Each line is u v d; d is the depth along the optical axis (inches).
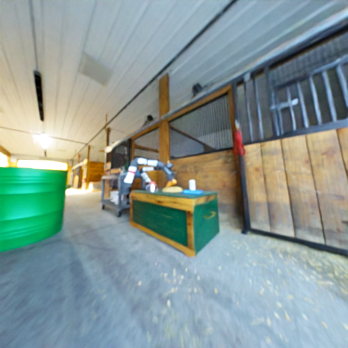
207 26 59.62
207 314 17.56
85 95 113.67
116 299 19.91
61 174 48.12
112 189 138.33
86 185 253.95
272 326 16.05
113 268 26.99
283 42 71.17
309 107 131.19
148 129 100.84
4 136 212.40
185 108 73.75
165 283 22.92
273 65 43.51
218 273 25.27
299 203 35.46
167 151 81.76
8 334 15.46
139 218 48.10
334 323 16.33
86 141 244.36
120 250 33.97
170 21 61.39
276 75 93.72
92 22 61.51
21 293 21.13
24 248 35.43
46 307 18.74
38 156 377.26
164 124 86.54
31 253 32.92
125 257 30.84
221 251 33.07
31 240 38.37
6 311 18.21
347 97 31.20
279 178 39.05
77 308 18.55
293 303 19.01
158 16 59.49
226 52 76.53
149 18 60.19
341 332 15.36
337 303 18.95
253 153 44.71
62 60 80.48
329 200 31.75
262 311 17.90
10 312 18.06
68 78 94.77
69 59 80.04
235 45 72.59
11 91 107.83
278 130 40.10
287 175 37.78
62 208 48.82
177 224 34.24
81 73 89.32
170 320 16.85
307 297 19.96
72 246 36.29
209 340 14.71
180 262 28.77
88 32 65.54
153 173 91.73
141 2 54.77
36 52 75.49
